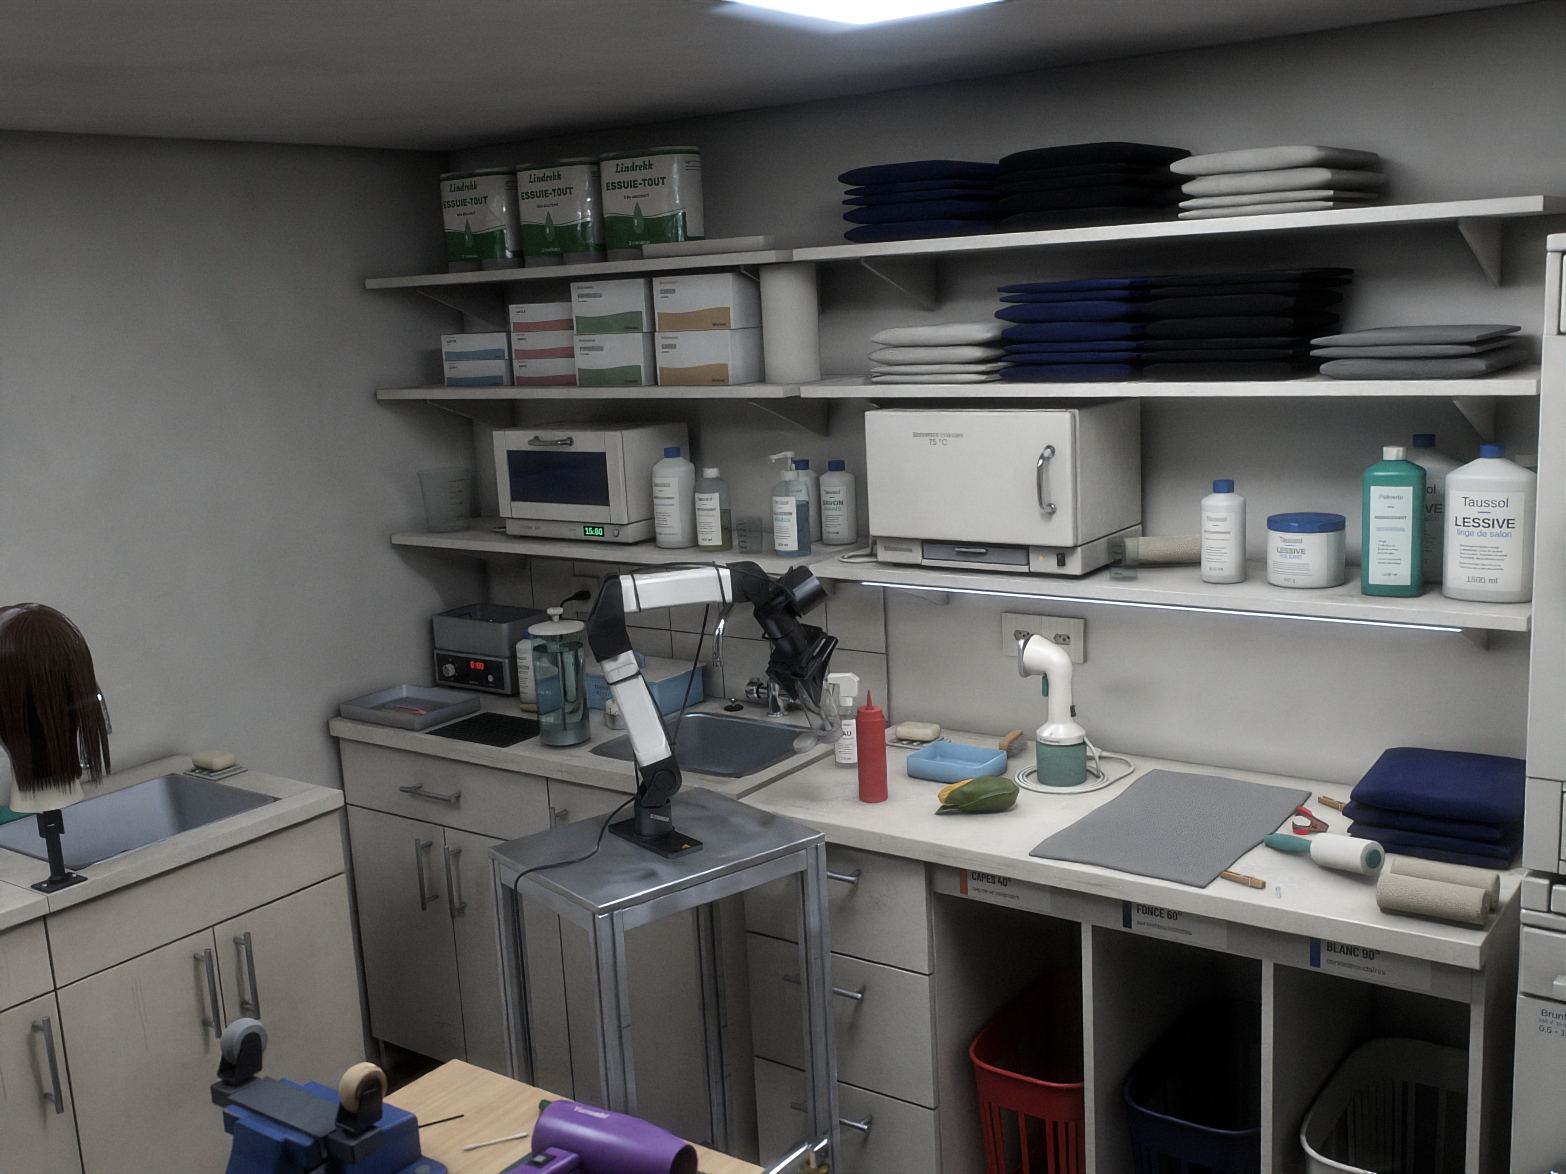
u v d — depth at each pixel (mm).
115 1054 2691
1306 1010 2511
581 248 3346
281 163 3452
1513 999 2356
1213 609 2591
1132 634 3003
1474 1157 2230
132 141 3164
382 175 3678
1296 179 2374
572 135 3591
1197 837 2577
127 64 2274
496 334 3520
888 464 2871
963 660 3238
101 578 3176
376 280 3597
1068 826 2656
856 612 3362
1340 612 2438
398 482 3781
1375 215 2298
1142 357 2558
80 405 3114
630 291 3212
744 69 2675
